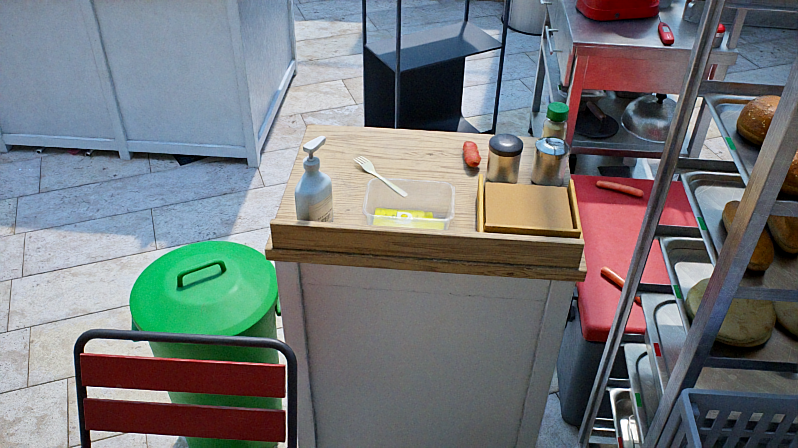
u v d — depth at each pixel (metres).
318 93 3.618
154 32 2.761
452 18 4.358
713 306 1.049
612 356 1.651
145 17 2.724
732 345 1.245
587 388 1.989
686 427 1.036
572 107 2.310
